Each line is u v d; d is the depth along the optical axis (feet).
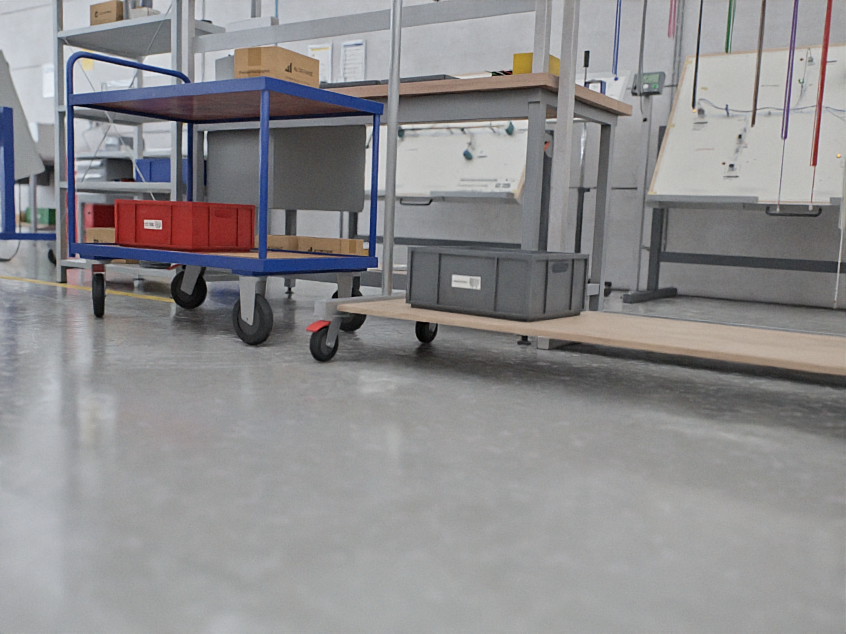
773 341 6.014
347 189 12.331
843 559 3.290
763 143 13.649
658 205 14.197
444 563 3.091
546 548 3.276
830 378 7.511
